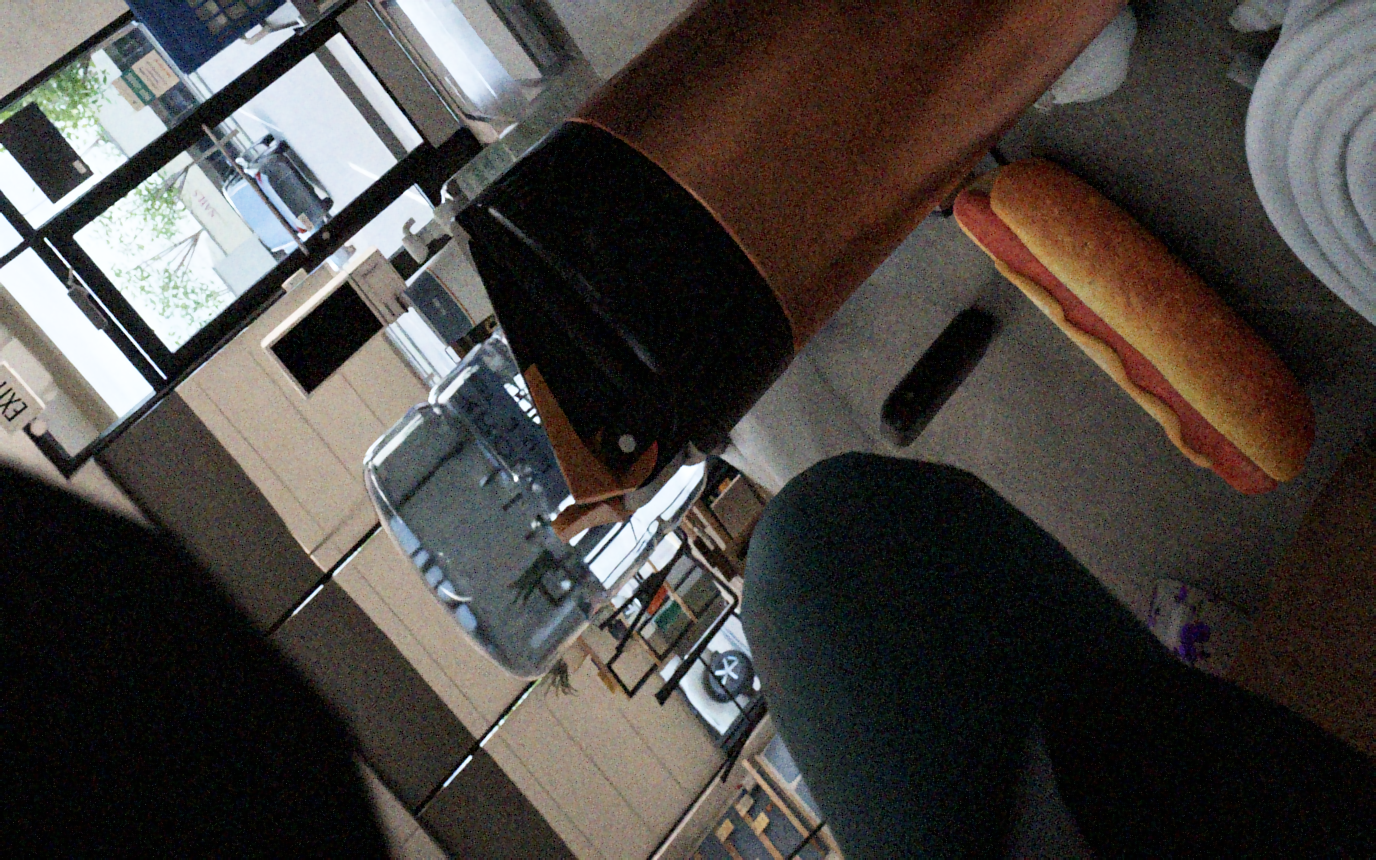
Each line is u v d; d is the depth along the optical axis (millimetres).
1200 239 369
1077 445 542
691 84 193
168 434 4892
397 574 5230
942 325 577
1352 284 256
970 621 73
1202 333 360
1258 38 296
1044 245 377
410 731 5198
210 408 4969
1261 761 63
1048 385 525
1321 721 314
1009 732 66
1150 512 526
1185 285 365
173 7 2026
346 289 4985
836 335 718
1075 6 207
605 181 183
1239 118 320
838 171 183
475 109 5112
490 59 1010
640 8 625
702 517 2941
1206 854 55
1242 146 326
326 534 5118
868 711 73
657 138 186
